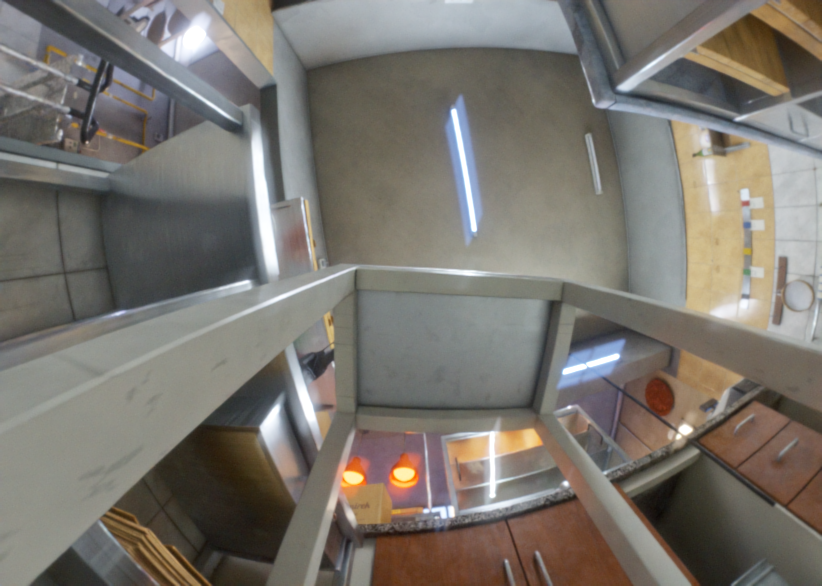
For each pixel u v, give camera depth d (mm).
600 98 444
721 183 1158
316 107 2159
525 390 483
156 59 174
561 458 351
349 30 1671
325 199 2305
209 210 410
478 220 2350
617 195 2308
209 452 386
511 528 580
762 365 99
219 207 410
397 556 548
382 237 2366
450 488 941
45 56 590
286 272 1185
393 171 2275
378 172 2274
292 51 1733
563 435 387
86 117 418
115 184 391
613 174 2272
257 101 2124
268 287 187
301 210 1143
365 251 2384
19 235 210
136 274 425
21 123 373
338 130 2204
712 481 491
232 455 385
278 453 399
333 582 414
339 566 444
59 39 655
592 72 433
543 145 2236
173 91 229
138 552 116
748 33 208
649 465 618
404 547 576
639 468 617
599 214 2341
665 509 674
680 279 1738
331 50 1886
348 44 1852
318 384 1274
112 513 149
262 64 1230
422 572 491
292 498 393
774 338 93
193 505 418
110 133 1347
